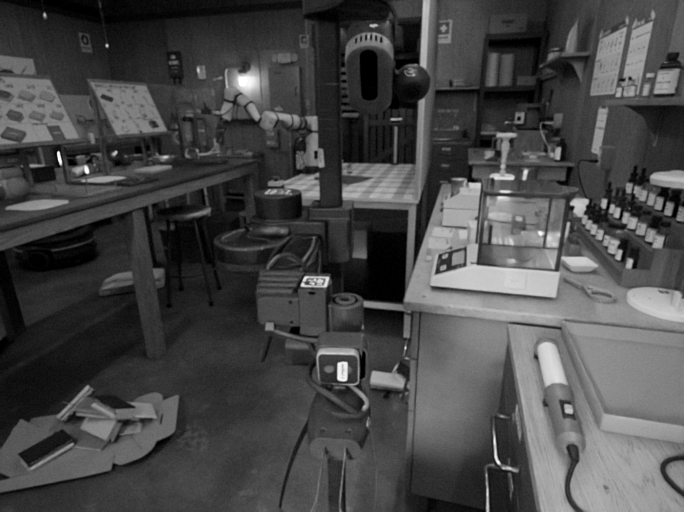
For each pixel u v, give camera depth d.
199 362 2.177
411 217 2.123
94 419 1.657
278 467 1.534
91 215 1.718
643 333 0.858
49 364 2.177
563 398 0.644
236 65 4.861
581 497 0.528
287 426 1.731
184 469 1.531
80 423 1.750
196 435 1.690
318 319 0.495
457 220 1.713
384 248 3.165
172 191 2.188
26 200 1.752
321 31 0.653
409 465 1.265
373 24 0.518
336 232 0.732
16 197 1.715
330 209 0.727
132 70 5.252
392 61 0.523
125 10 5.122
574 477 0.556
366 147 7.252
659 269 1.106
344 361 0.421
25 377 2.073
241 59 4.823
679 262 1.088
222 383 2.008
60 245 3.431
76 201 1.719
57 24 4.624
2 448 1.540
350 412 0.411
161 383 2.014
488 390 1.113
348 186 2.452
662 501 0.521
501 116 4.293
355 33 0.516
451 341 1.098
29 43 4.348
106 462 1.542
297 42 4.608
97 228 4.684
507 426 0.856
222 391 1.951
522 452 0.679
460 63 4.243
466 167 4.131
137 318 2.646
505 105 4.252
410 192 2.257
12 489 1.426
